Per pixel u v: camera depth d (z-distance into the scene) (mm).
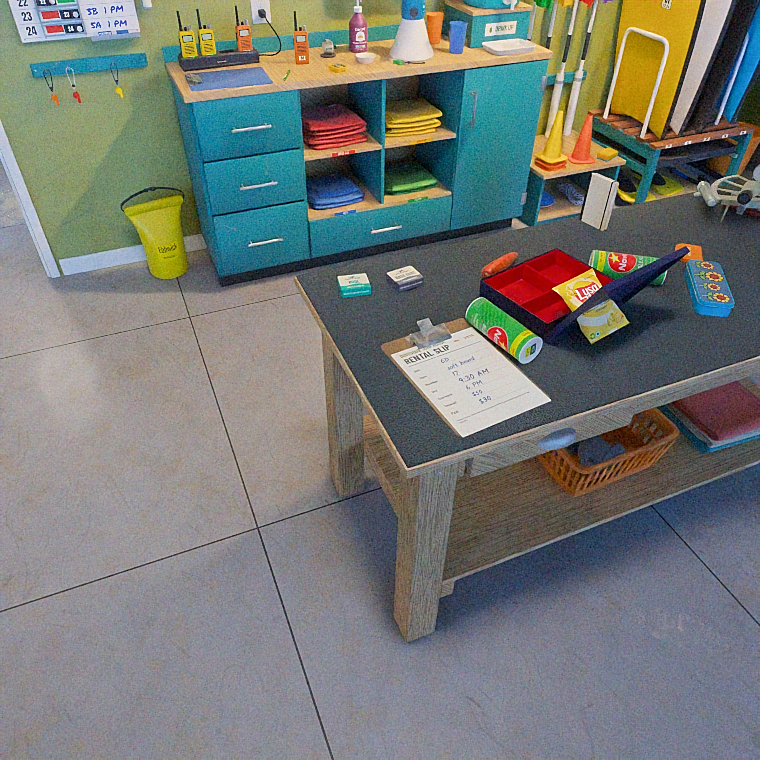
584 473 1664
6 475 2140
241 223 2771
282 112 2538
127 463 2183
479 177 3104
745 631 1741
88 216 2955
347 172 3276
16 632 1729
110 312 2849
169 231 2928
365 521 2008
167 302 2910
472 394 1276
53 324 2779
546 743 1527
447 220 3195
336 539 1957
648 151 3317
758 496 2090
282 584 1841
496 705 1592
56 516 2016
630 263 1555
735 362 1364
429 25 2856
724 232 1794
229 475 2145
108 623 1749
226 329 2758
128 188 2946
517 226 3472
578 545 1945
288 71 2549
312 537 1962
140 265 3149
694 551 1931
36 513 2024
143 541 1948
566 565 1893
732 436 1829
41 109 2612
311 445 2250
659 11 3047
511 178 3183
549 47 3231
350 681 1635
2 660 1671
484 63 2737
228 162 2581
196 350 2648
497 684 1631
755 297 1549
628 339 1421
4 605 1788
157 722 1558
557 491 1775
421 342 1389
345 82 2556
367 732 1544
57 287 2998
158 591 1822
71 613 1771
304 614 1772
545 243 1742
